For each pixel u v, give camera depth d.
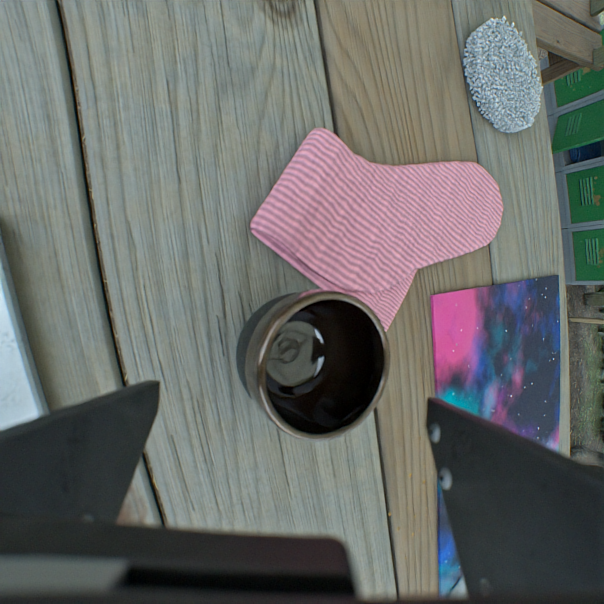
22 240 0.135
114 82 0.150
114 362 0.156
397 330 0.240
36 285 0.138
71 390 0.145
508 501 0.066
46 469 0.055
